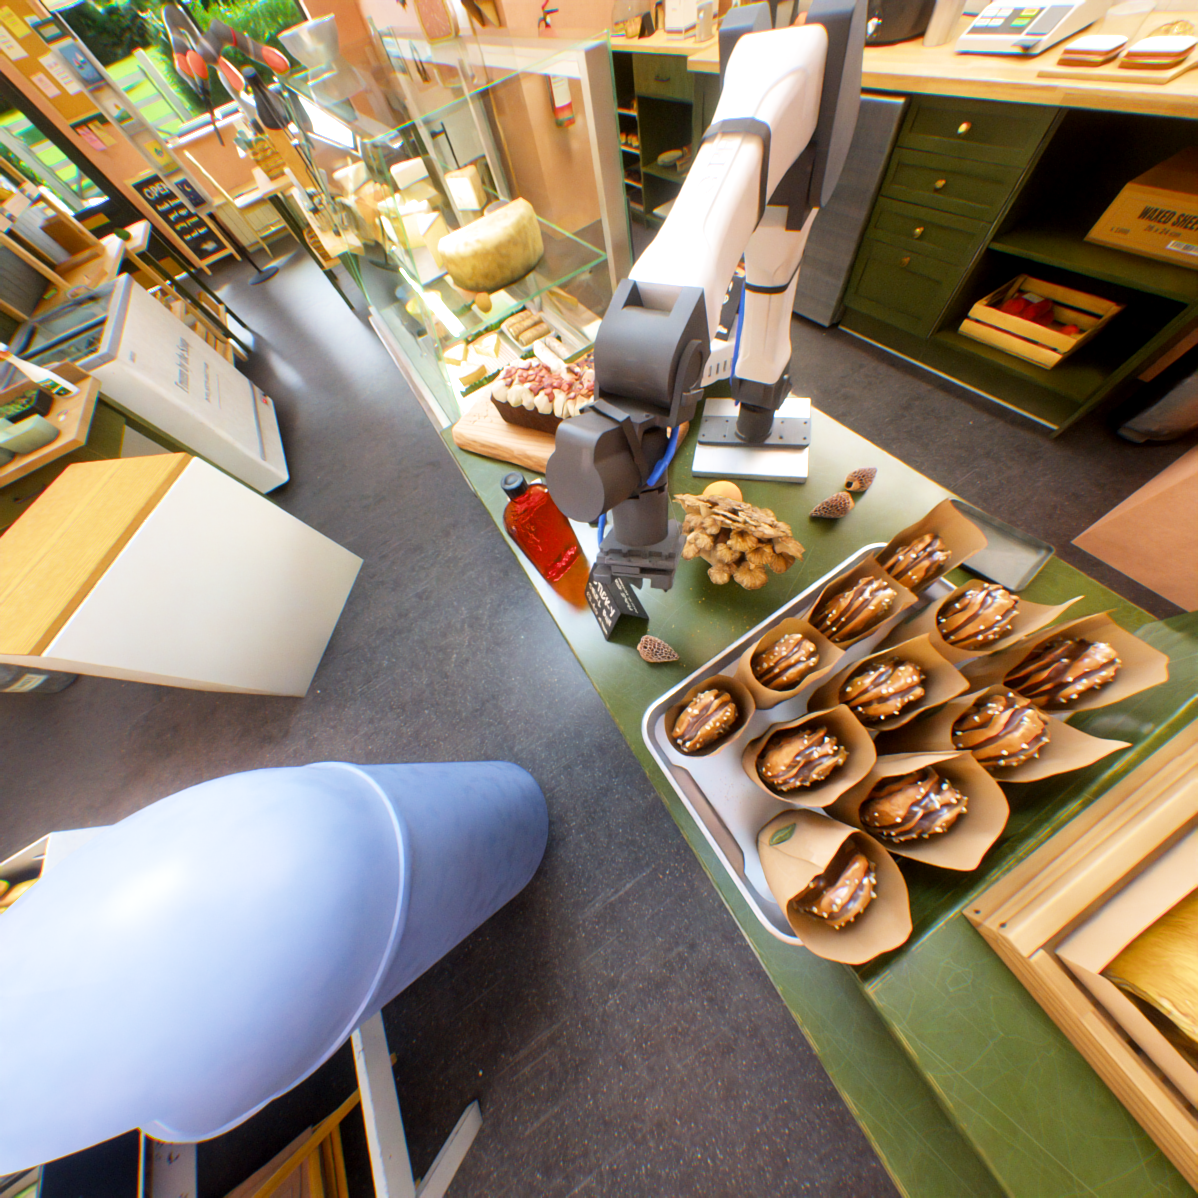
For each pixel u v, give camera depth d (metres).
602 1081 0.977
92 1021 0.352
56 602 1.040
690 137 2.688
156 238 3.049
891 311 1.790
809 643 0.347
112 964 0.371
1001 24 1.213
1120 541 1.245
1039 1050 0.228
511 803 1.066
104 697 1.877
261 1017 0.416
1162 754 0.272
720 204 0.235
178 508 1.244
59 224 2.477
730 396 0.740
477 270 0.816
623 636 0.556
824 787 0.315
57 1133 0.331
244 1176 1.020
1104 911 0.219
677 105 2.577
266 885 0.455
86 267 2.391
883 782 0.326
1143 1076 0.192
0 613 1.063
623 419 0.239
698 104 2.004
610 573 0.354
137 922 0.392
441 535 1.951
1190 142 1.234
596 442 0.232
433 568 1.861
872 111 1.432
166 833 0.458
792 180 0.302
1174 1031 0.187
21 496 1.395
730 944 1.050
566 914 1.147
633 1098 0.954
